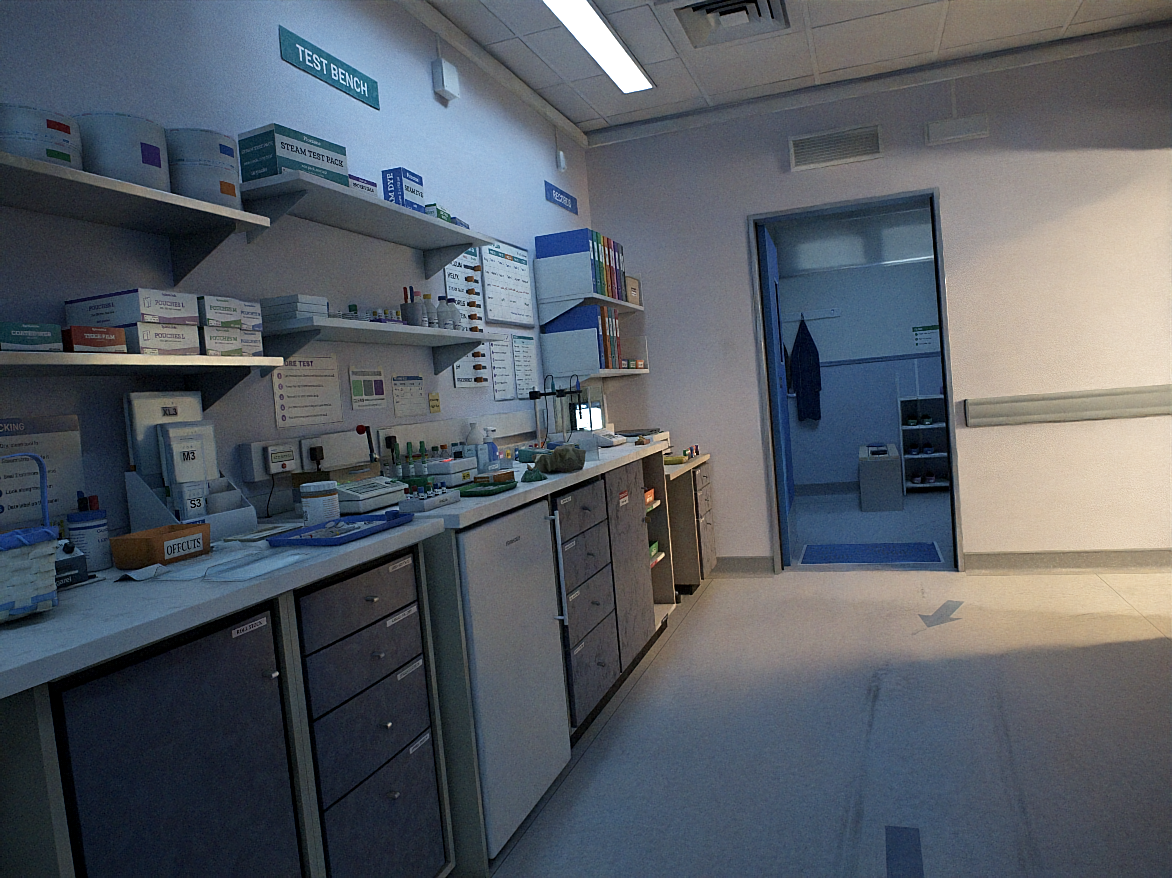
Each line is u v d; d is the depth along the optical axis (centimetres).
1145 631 315.8
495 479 236.8
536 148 412.9
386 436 258.2
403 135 290.1
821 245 751.1
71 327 138.9
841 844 192.0
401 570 172.0
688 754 247.7
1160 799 196.6
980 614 358.2
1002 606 366.8
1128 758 218.4
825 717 265.5
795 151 445.0
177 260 186.8
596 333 390.5
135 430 166.9
